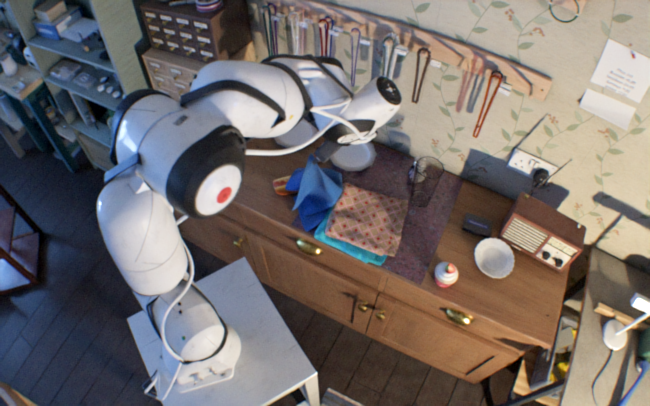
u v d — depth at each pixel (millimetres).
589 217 1117
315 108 619
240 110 496
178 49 1248
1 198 2260
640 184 919
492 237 1168
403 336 1460
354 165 1321
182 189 430
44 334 1741
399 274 1104
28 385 1570
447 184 1284
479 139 1153
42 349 1692
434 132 1228
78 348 1715
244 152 514
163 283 561
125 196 463
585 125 911
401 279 1097
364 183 1287
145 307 659
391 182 1289
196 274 1974
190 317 630
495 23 855
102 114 2058
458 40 947
